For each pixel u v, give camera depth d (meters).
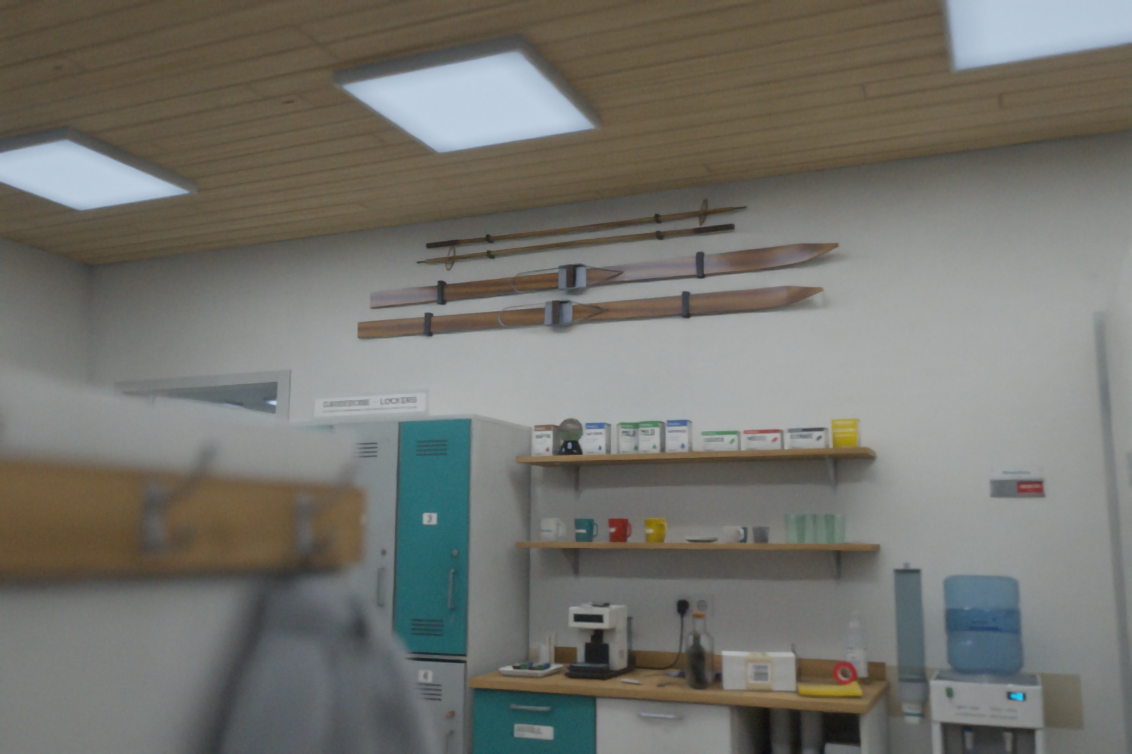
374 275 4.653
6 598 0.884
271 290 4.870
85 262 5.275
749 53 2.980
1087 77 3.120
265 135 3.607
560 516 4.126
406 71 3.007
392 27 2.842
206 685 1.094
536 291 4.274
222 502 1.104
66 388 0.953
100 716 0.966
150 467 1.040
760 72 3.100
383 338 4.583
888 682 3.527
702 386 3.976
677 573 3.905
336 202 4.316
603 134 3.578
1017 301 3.580
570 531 4.099
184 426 1.086
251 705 1.070
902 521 3.619
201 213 4.478
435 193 4.196
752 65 3.055
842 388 3.768
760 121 3.460
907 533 3.607
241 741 1.030
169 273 5.138
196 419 1.103
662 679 3.540
